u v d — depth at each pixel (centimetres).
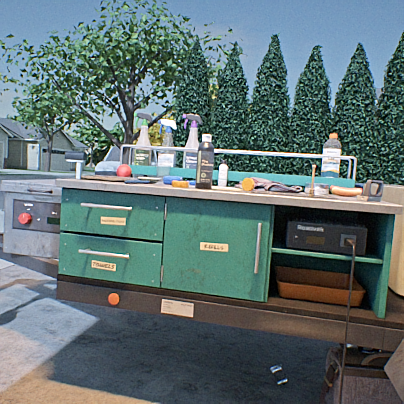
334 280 152.3
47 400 147.4
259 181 151.0
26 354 181.2
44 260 174.7
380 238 124.6
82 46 891.1
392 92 715.0
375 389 141.1
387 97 723.9
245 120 788.7
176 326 224.9
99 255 139.8
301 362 191.0
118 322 225.2
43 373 165.9
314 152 727.0
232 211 127.7
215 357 190.4
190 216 131.1
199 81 804.4
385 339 119.1
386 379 140.9
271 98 750.4
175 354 190.8
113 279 139.1
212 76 929.9
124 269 137.9
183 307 133.5
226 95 780.9
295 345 209.9
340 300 130.2
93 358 181.5
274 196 122.3
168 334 213.3
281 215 166.8
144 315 238.5
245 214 126.7
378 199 126.6
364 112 723.7
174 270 133.5
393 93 713.6
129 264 137.3
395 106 708.2
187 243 131.9
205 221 130.0
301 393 163.5
